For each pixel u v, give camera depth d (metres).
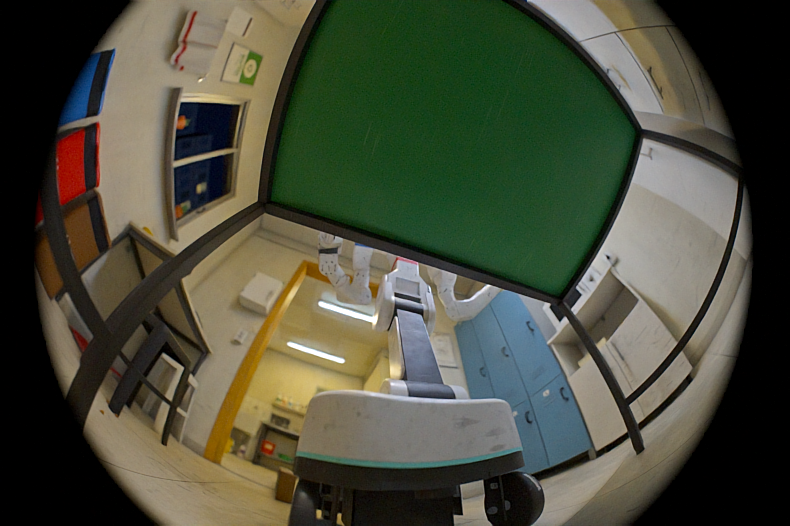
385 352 3.684
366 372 4.219
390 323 0.739
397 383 0.401
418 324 0.689
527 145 0.453
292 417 2.933
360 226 0.580
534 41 0.293
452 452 0.245
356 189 0.530
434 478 0.201
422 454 0.237
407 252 0.582
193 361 0.909
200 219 1.296
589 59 0.251
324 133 0.459
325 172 0.508
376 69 0.381
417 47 0.349
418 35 0.331
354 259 1.060
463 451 0.248
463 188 0.523
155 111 0.448
